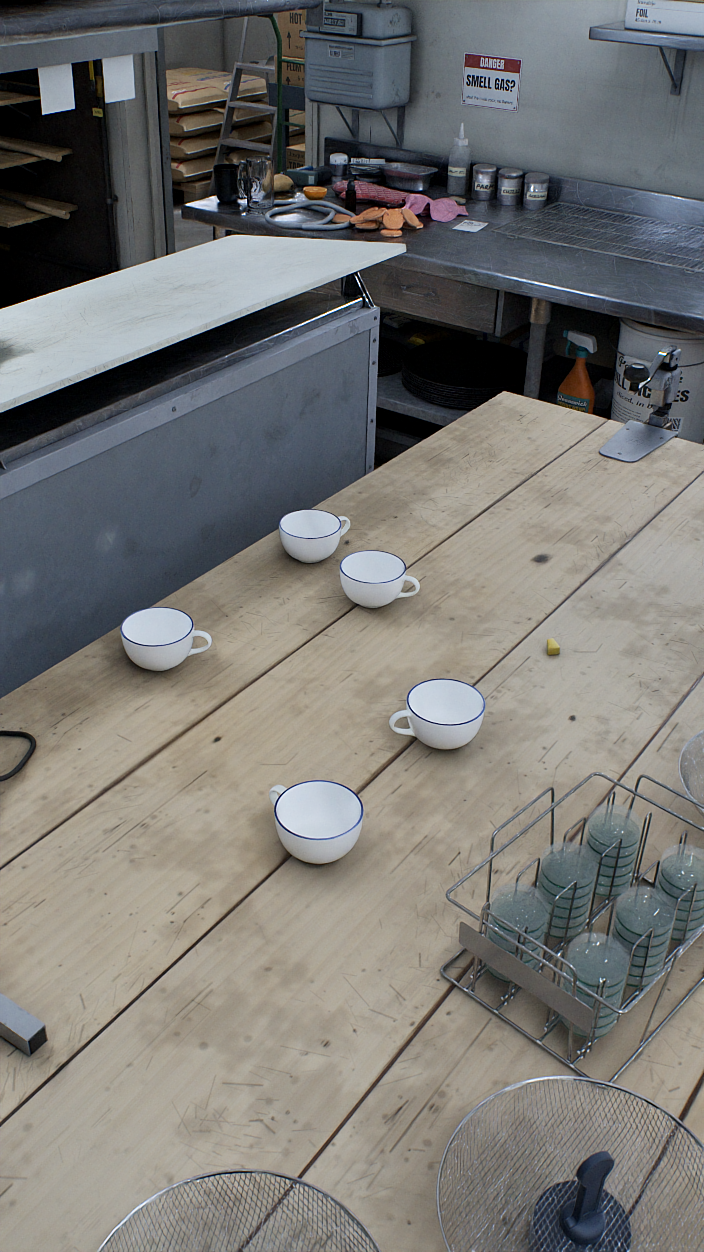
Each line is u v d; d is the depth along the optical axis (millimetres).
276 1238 931
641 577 1808
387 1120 1021
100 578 1850
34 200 4934
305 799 1313
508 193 3631
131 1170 977
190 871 1266
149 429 1825
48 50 1889
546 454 2173
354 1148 998
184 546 1998
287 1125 1015
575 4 3394
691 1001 1136
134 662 1553
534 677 1581
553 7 3434
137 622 1591
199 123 6799
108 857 1280
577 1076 1063
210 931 1198
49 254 5102
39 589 1746
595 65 3437
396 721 1494
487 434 2242
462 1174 981
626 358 3059
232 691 1539
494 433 2247
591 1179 872
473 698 1463
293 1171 979
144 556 1920
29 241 5139
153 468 1867
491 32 3572
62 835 1307
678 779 1412
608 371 3733
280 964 1163
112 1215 944
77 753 1426
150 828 1320
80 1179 969
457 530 1924
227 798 1365
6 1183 964
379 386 3581
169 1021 1103
